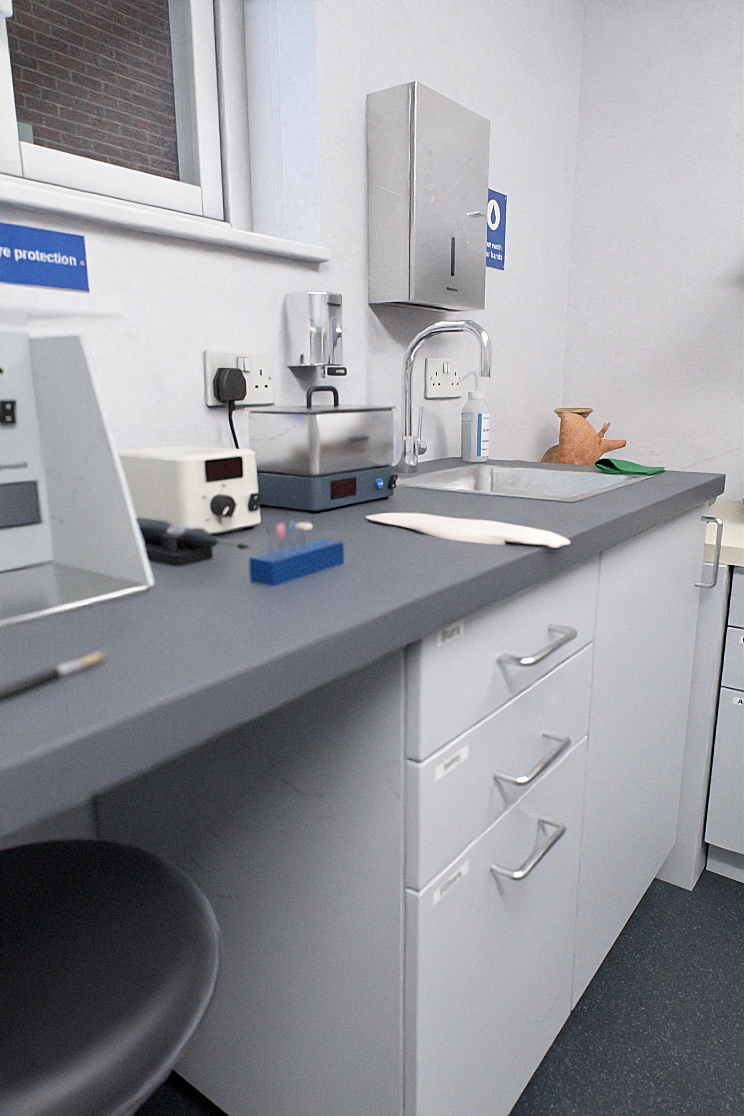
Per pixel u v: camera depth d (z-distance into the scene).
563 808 1.052
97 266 1.013
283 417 1.024
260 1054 0.970
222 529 0.880
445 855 0.787
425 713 0.715
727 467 2.013
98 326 1.025
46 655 0.503
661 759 1.446
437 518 0.918
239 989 0.972
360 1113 0.871
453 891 0.814
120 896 0.694
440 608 0.663
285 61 1.316
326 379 1.406
